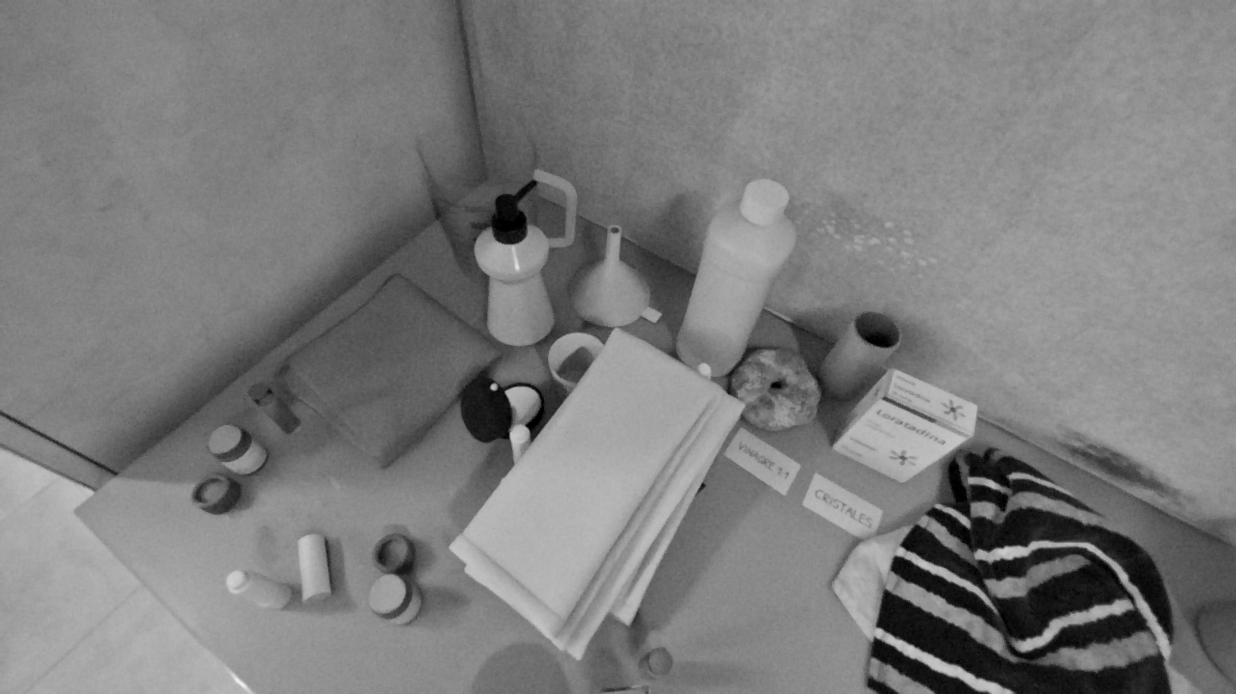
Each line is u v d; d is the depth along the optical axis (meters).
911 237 0.464
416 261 0.637
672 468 0.433
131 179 0.404
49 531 1.279
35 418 0.427
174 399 0.522
